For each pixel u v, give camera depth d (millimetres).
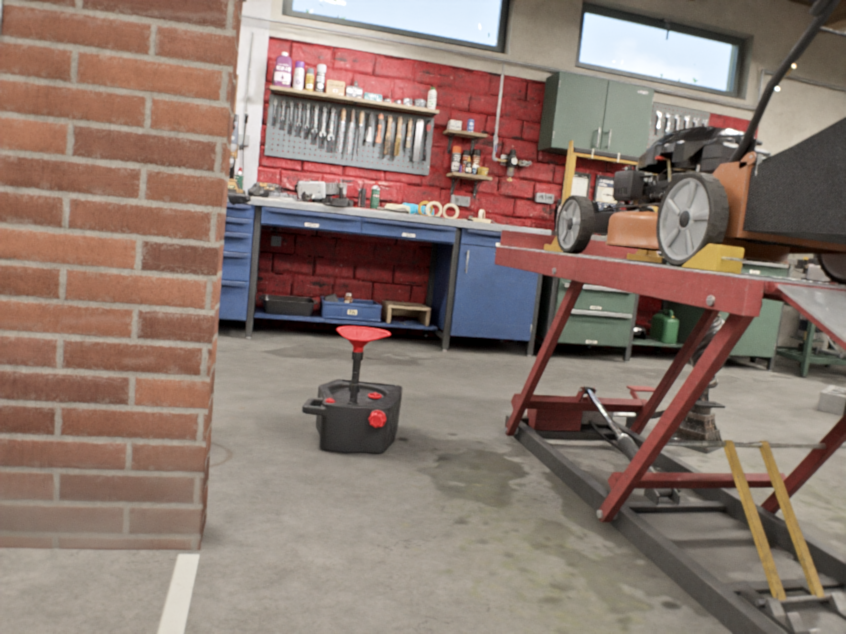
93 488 1452
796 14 5553
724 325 1443
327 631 1271
